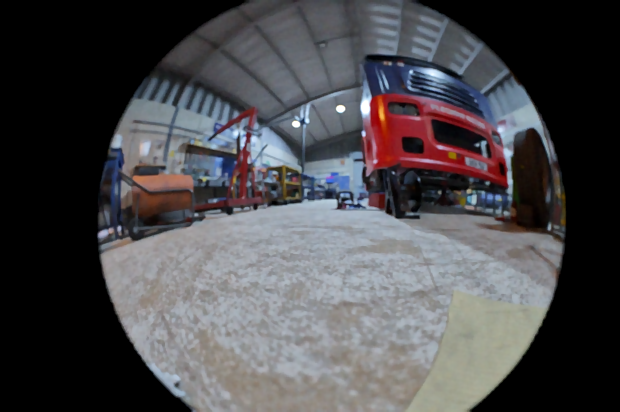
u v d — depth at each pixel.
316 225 0.625
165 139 1.003
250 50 1.027
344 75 3.201
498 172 0.643
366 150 1.532
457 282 0.136
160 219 0.542
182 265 0.169
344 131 8.262
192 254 0.234
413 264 0.224
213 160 2.845
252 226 0.623
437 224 0.556
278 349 0.076
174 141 1.310
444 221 0.625
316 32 1.014
